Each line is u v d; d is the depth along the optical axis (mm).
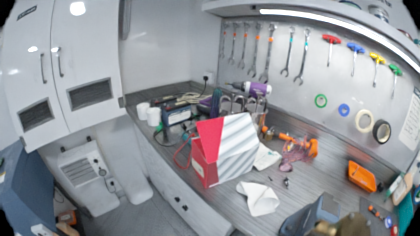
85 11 287
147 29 765
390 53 162
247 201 346
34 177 245
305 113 612
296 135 680
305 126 630
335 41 361
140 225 868
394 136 222
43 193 270
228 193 379
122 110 623
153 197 1158
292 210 309
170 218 990
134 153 1078
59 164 473
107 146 866
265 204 333
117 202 1000
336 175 401
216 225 504
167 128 673
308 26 460
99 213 829
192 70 1167
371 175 312
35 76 218
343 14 218
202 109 843
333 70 441
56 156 537
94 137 764
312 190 362
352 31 292
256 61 688
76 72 382
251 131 413
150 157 900
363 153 387
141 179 1169
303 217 256
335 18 262
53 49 252
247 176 440
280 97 708
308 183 392
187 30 987
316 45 460
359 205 234
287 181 400
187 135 577
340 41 351
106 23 390
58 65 286
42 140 306
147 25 751
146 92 954
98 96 506
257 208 328
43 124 304
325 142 559
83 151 627
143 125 678
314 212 212
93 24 348
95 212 813
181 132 652
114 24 419
